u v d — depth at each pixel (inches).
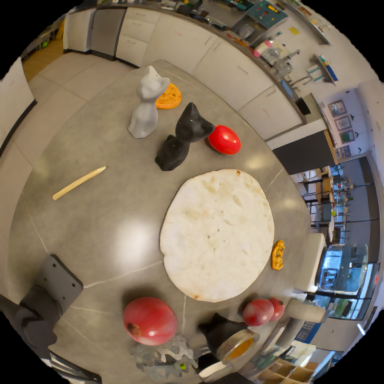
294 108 31.98
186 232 8.13
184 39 25.38
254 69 27.94
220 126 8.61
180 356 4.67
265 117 42.36
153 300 5.70
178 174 8.73
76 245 5.50
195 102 10.18
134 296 6.46
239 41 20.87
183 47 28.74
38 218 4.43
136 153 7.68
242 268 9.91
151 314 4.73
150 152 8.07
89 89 34.27
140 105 5.60
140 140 7.85
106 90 6.90
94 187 6.40
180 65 36.63
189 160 9.20
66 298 4.10
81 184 6.05
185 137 5.12
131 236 7.03
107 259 6.22
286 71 33.54
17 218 3.40
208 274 8.49
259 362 11.04
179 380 5.26
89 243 5.89
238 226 10.12
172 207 8.01
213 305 8.66
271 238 11.96
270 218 11.97
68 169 5.71
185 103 9.71
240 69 30.26
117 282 6.20
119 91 7.36
